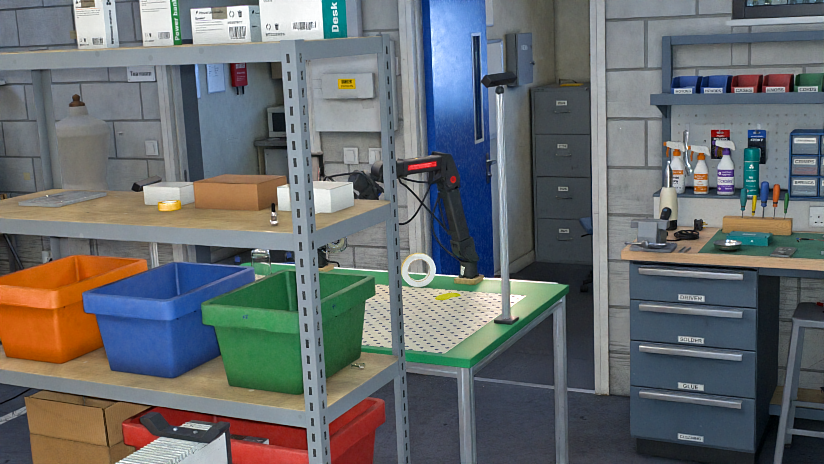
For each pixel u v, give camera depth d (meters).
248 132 8.939
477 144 6.049
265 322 2.510
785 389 4.076
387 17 5.287
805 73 4.418
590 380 5.374
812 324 3.999
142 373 2.770
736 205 4.502
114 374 2.789
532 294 3.525
